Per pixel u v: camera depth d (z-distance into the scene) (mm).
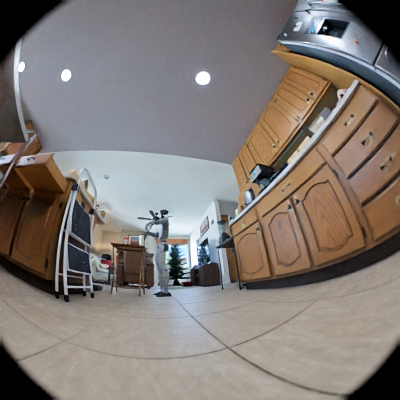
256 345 218
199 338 322
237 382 94
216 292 1652
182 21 569
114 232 6015
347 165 477
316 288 529
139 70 1030
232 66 1095
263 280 1216
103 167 2617
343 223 506
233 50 907
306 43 323
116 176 2936
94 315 396
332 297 303
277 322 326
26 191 557
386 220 232
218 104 1564
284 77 1089
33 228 482
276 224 1072
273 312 442
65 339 118
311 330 181
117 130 1688
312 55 432
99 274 3153
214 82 1290
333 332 117
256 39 734
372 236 311
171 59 987
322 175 663
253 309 576
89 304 551
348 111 380
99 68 829
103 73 909
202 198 4132
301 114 1011
